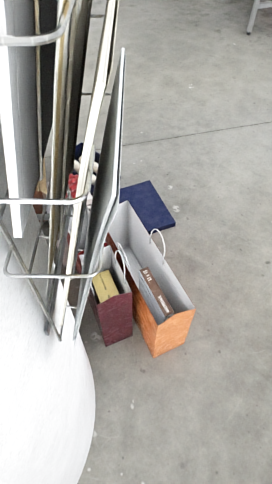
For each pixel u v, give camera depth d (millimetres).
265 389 1162
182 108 2185
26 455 500
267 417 1111
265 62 2529
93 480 1018
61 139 262
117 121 324
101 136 2026
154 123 2095
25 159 250
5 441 412
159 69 2489
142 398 1152
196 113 2149
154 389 1169
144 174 1822
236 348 1249
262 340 1265
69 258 316
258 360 1221
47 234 1583
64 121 259
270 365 1210
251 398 1146
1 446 405
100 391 1168
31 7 197
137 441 1076
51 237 309
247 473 1023
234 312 1334
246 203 1680
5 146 210
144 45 2724
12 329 373
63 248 575
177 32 2860
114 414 1124
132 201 1661
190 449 1061
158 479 1016
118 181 282
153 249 1202
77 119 425
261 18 3000
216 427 1096
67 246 1373
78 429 837
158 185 1769
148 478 1018
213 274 1438
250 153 1907
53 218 298
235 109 2168
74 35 202
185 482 1011
